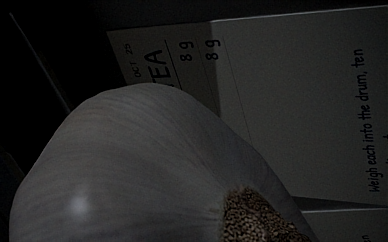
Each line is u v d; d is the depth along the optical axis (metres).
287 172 0.289
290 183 0.293
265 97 0.265
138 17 0.273
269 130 0.277
